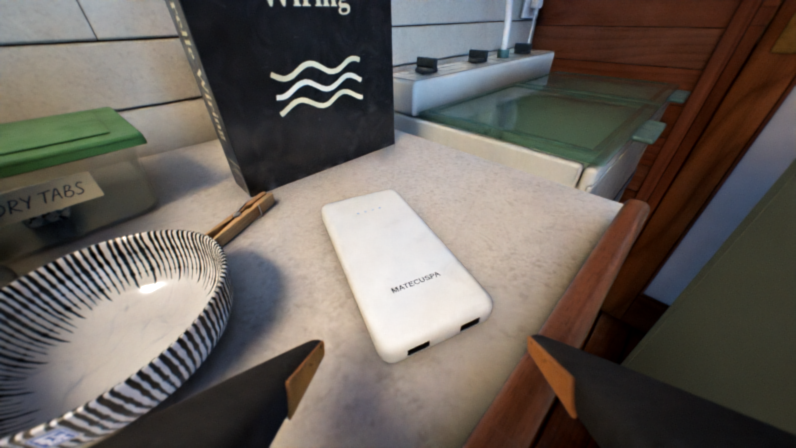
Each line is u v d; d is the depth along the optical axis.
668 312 0.581
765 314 0.402
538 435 0.842
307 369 0.091
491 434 0.095
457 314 0.150
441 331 0.145
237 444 0.058
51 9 0.275
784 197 0.400
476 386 0.136
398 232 0.206
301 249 0.217
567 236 0.226
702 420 0.055
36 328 0.141
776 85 0.646
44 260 0.210
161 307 0.168
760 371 0.398
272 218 0.250
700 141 0.769
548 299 0.177
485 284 0.187
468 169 0.325
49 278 0.145
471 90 0.600
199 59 0.211
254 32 0.226
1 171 0.179
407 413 0.127
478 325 0.163
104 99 0.323
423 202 0.269
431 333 0.143
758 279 0.419
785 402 0.364
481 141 0.432
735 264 0.457
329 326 0.163
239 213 0.235
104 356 0.145
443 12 0.626
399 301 0.157
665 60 0.751
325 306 0.174
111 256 0.161
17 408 0.120
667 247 0.922
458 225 0.239
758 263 0.422
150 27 0.325
